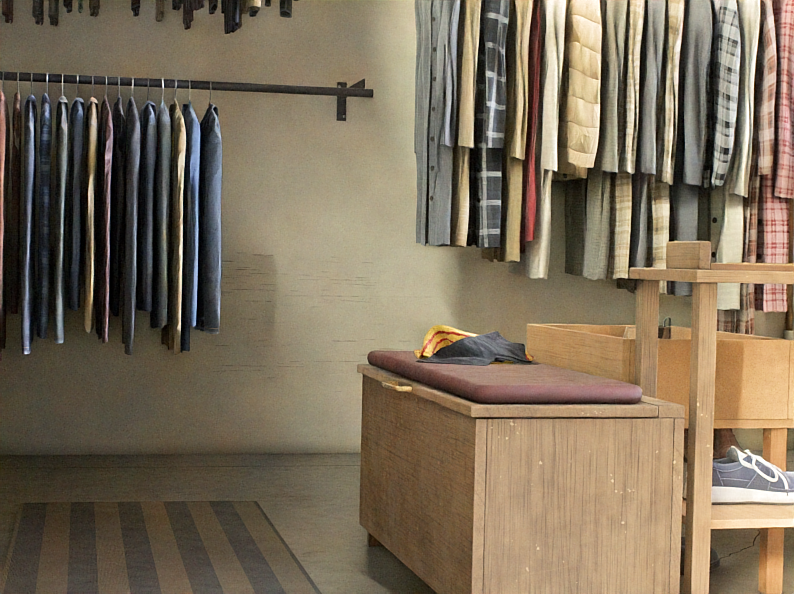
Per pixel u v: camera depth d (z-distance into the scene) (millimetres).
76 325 4920
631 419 2609
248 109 5024
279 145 5051
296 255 5075
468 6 4585
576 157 4669
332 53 5081
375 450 3327
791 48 4793
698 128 4740
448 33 4567
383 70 5122
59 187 4297
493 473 2556
